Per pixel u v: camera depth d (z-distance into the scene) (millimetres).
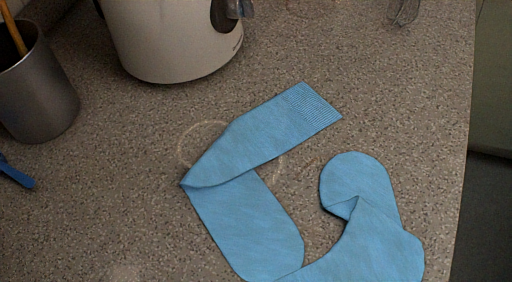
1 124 563
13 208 485
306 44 603
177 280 426
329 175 479
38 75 474
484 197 1423
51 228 467
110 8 499
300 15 640
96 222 469
